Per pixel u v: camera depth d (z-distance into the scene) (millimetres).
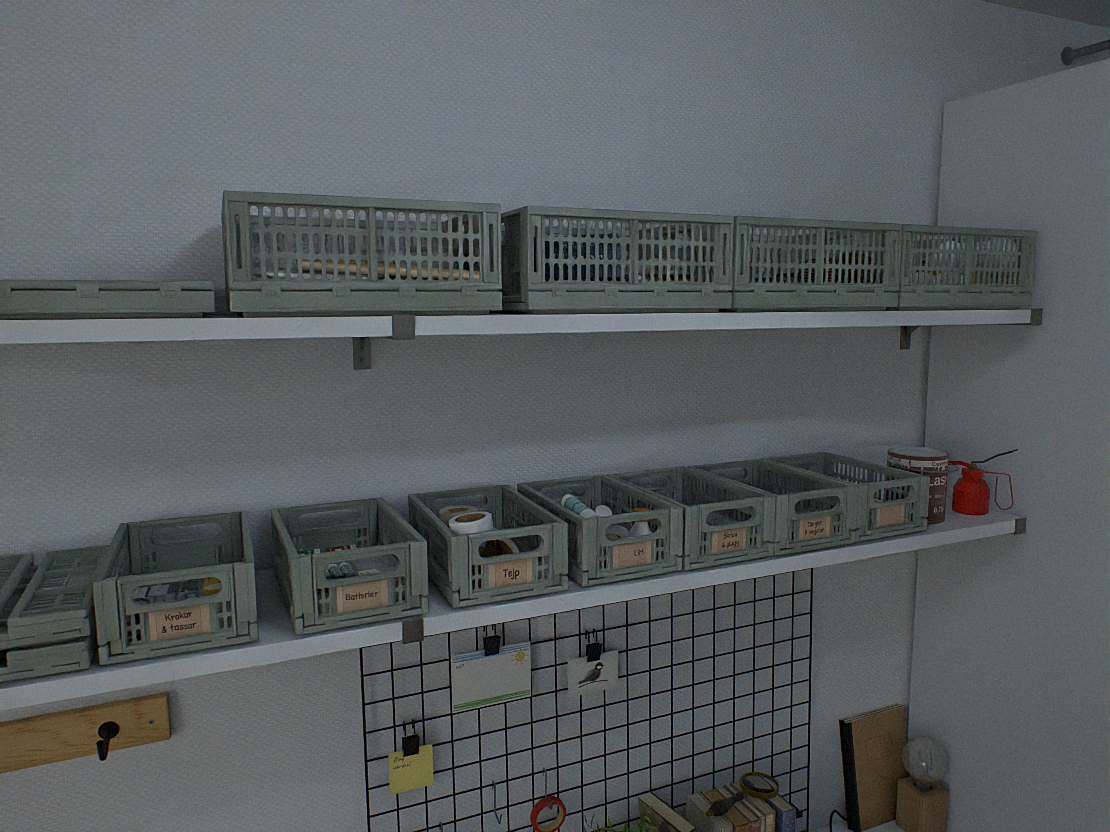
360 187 1242
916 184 1711
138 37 1098
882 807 1821
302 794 1321
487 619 1092
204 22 1128
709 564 1237
